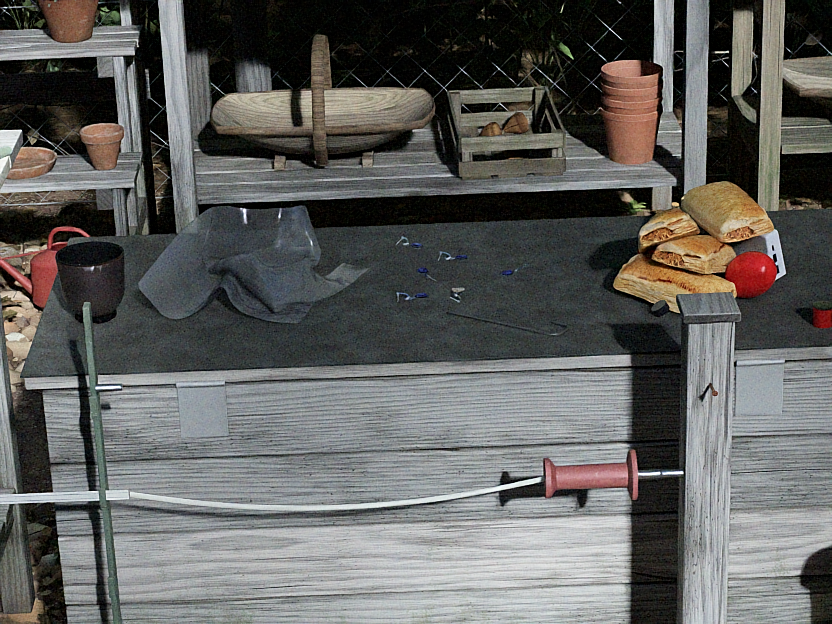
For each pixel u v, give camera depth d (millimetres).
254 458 2731
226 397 2696
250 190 4373
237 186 4399
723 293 2524
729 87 4797
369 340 2742
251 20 4778
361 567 2793
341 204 5026
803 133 4504
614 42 6012
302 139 4412
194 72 4726
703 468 2550
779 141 4439
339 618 2822
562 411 2714
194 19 4680
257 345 2738
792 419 2725
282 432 2716
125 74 4400
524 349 2699
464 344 2720
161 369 2678
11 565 3267
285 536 2773
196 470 2734
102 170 4334
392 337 2748
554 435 2726
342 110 4617
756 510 2776
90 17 4401
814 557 2803
